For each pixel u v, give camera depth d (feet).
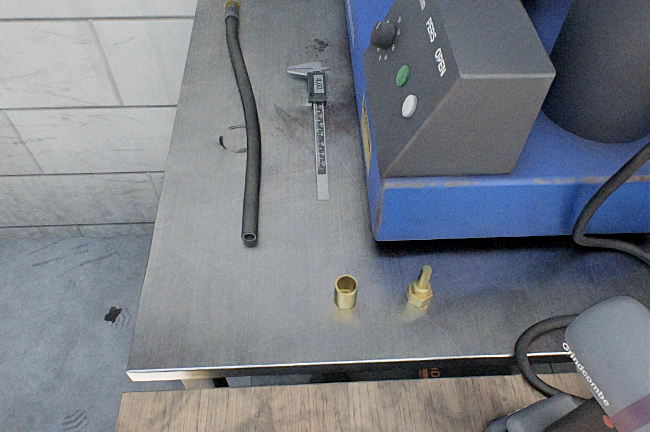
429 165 1.850
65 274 5.484
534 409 1.524
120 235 5.775
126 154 4.772
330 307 2.047
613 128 1.966
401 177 1.903
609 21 1.716
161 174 5.012
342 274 2.140
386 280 2.126
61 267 5.535
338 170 2.491
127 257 5.625
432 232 2.131
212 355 1.920
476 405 1.824
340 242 2.237
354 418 1.790
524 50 1.625
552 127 2.079
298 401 1.822
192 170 2.476
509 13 1.751
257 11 3.312
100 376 4.828
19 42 3.801
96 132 4.539
